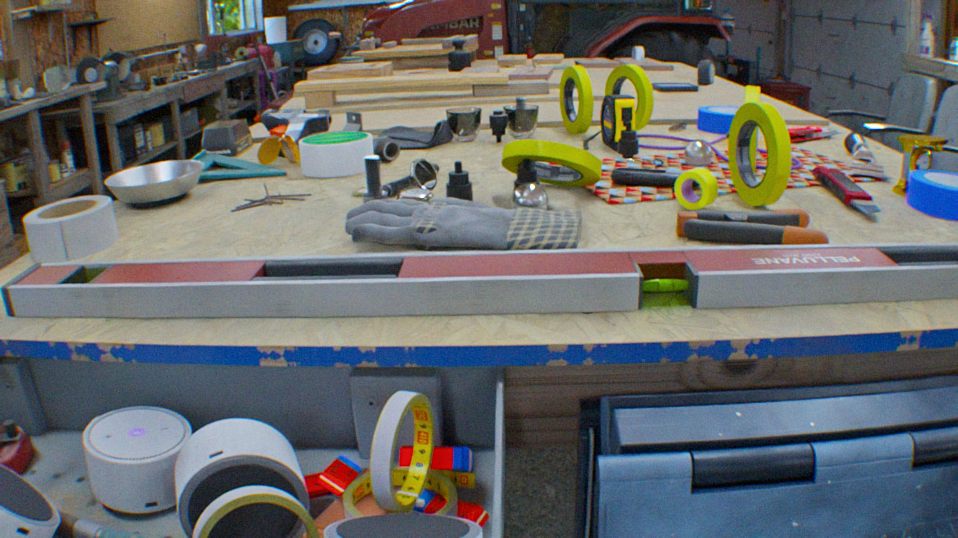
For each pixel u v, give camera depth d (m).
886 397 0.456
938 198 0.756
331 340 0.523
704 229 0.691
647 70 2.327
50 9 3.813
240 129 1.243
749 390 0.501
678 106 1.520
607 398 0.502
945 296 0.541
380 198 0.830
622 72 1.261
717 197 0.857
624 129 1.109
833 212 0.789
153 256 0.720
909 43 3.744
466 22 5.122
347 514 0.464
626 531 0.417
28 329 0.548
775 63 7.738
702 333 0.511
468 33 5.154
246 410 0.574
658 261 0.573
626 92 1.759
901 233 0.711
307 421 0.575
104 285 0.559
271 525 0.445
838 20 6.192
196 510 0.419
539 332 0.525
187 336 0.533
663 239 0.713
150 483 0.476
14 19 3.672
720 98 1.655
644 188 0.890
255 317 0.565
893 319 0.513
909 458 0.405
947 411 0.430
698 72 1.902
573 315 0.550
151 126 5.175
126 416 0.525
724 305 0.549
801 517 0.412
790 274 0.538
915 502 0.407
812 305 0.547
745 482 0.432
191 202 0.929
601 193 0.872
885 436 0.416
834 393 0.492
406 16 4.947
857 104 6.050
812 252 0.581
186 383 0.568
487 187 0.931
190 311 0.563
